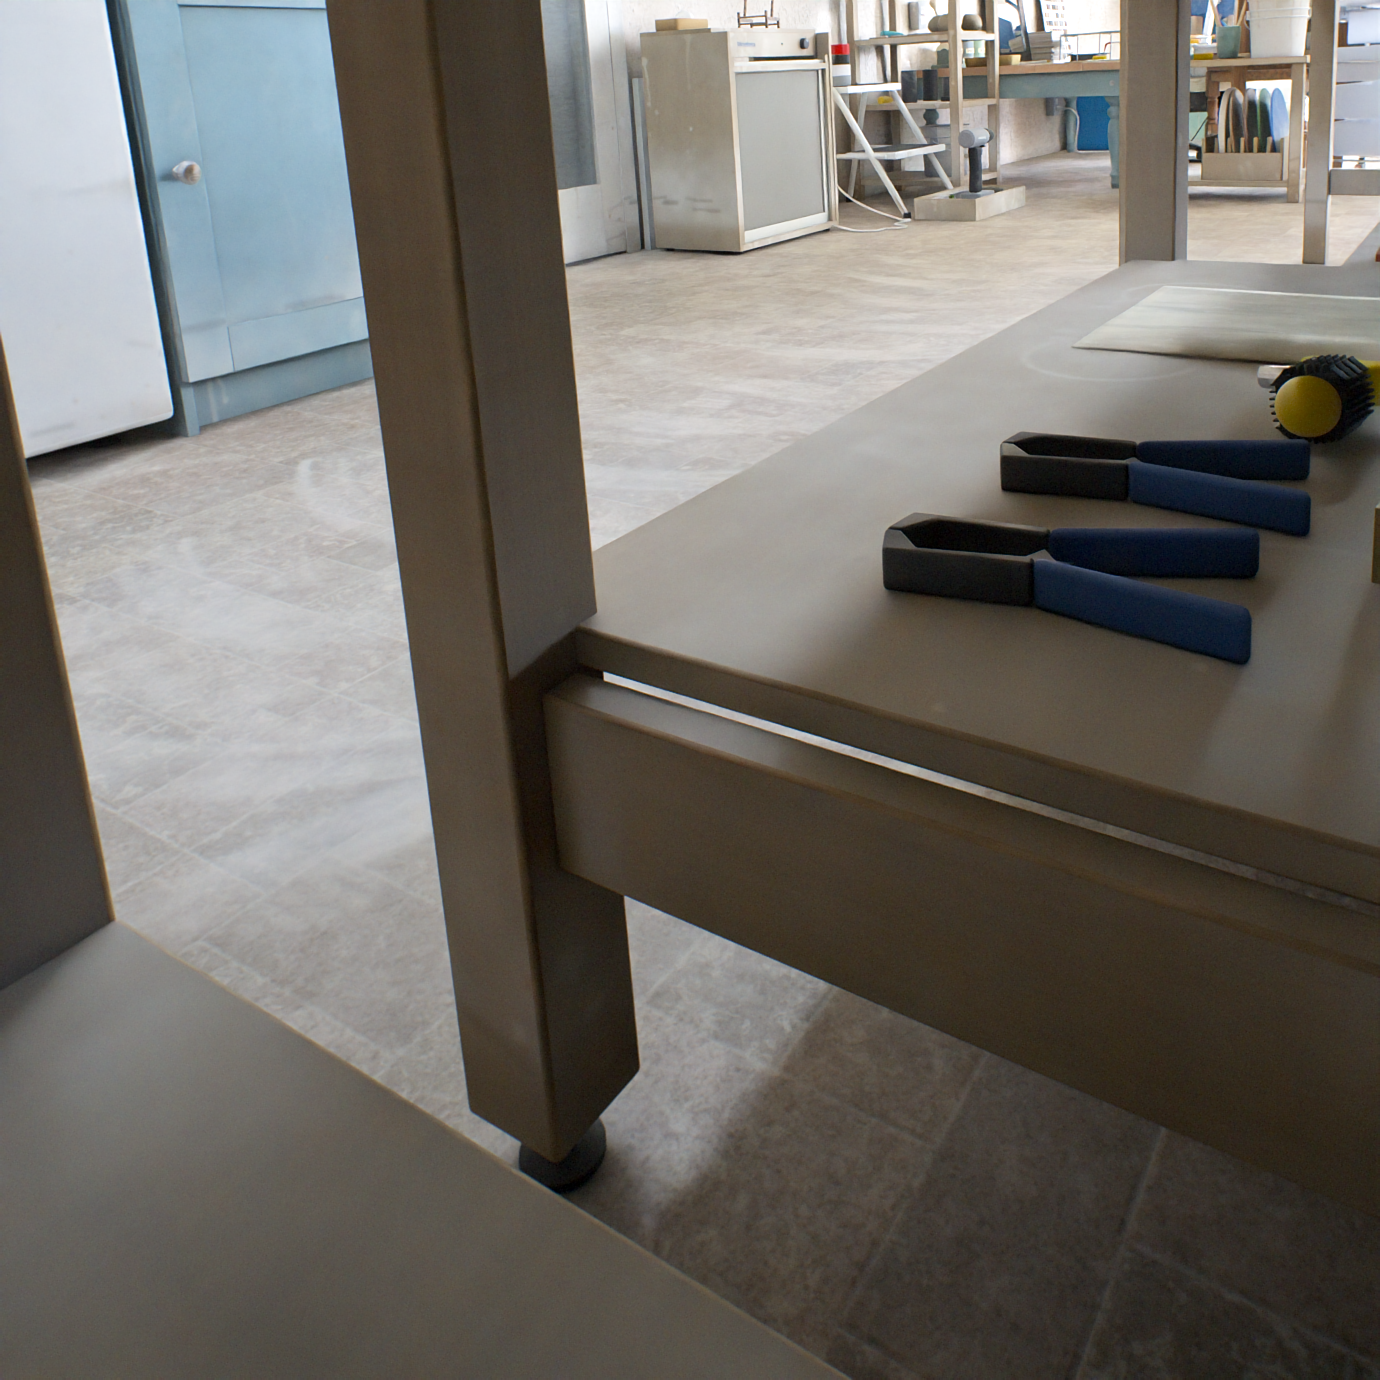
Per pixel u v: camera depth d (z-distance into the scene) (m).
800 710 0.421
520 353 0.441
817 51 3.516
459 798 0.474
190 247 1.665
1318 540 0.526
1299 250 2.850
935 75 4.405
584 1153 0.527
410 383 0.437
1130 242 1.279
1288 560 0.507
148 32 1.595
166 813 0.805
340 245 1.885
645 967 0.645
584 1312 0.219
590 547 0.482
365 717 0.917
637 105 3.278
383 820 0.786
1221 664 0.423
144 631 1.084
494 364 0.430
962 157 4.150
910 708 0.404
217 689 0.971
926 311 2.341
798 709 0.422
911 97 4.264
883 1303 0.464
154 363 1.632
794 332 2.206
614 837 0.454
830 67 3.507
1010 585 0.473
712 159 3.156
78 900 0.325
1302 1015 0.318
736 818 0.417
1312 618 0.455
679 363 2.008
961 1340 0.449
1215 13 3.798
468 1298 0.223
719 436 1.590
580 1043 0.497
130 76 1.598
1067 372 0.830
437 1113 0.559
